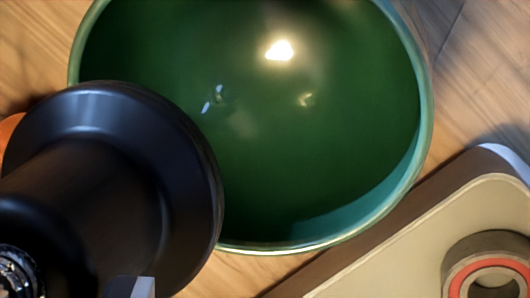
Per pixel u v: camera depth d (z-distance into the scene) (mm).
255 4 316
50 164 176
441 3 313
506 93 330
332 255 372
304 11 314
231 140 329
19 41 350
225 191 320
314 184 317
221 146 328
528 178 325
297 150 326
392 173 287
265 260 399
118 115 195
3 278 153
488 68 325
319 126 324
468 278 363
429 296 392
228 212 314
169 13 308
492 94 332
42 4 338
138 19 299
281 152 327
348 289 396
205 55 324
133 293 155
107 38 288
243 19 320
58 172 173
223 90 329
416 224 330
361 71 312
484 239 360
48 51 350
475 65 326
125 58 303
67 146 188
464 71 328
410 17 253
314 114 326
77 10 337
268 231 306
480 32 317
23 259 160
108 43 291
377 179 296
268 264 400
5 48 353
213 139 327
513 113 335
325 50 319
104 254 166
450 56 325
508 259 355
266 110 331
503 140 343
